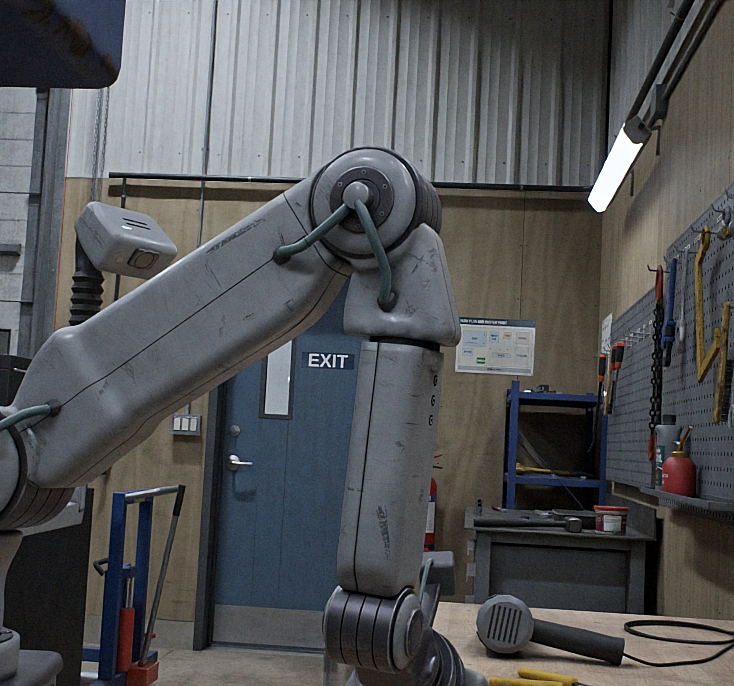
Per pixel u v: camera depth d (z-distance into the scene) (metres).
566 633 1.546
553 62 6.504
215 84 6.673
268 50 6.661
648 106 4.773
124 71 6.732
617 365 4.671
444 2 6.597
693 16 3.816
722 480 2.897
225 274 0.705
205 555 6.405
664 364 3.504
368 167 0.674
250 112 6.642
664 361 3.509
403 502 0.659
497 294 6.401
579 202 6.406
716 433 2.992
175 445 6.488
